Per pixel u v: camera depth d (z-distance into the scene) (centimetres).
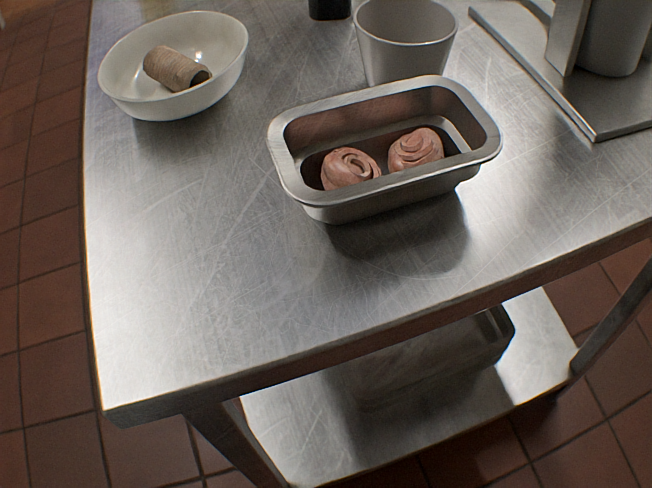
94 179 46.6
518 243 40.2
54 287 146.4
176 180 45.7
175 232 42.3
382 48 44.4
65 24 248.2
